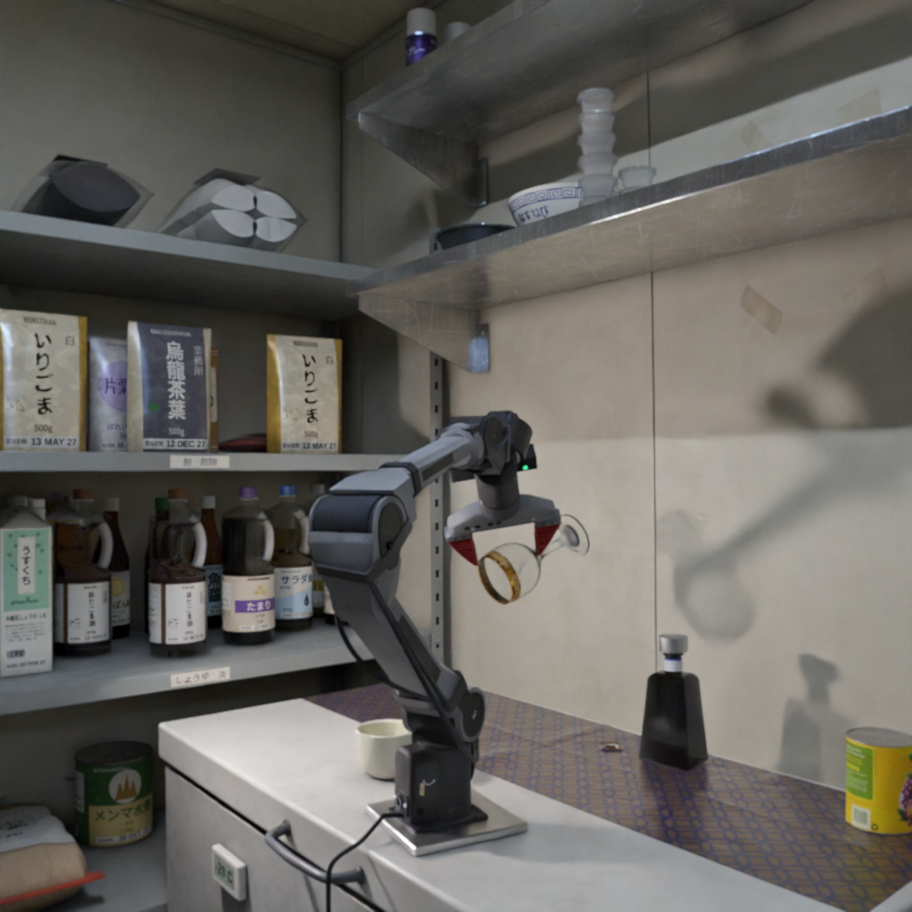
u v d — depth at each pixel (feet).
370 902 3.219
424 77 5.036
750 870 2.952
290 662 5.485
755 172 3.315
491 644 5.970
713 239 4.224
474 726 3.360
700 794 3.668
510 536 5.838
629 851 3.131
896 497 3.866
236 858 4.000
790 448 4.274
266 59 7.152
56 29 6.122
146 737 6.406
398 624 2.907
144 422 5.198
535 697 5.631
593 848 3.161
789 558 4.269
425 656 3.159
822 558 4.135
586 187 4.585
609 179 5.203
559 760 4.140
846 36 4.058
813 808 3.491
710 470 4.633
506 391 5.888
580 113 5.391
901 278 3.859
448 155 5.962
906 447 3.835
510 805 3.587
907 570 3.822
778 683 4.302
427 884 2.895
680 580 4.771
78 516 5.822
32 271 5.461
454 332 5.955
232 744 4.408
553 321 5.553
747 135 4.476
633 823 3.378
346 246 7.488
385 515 2.860
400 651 3.042
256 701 6.960
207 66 6.831
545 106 5.451
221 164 6.890
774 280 4.352
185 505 6.645
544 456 5.600
